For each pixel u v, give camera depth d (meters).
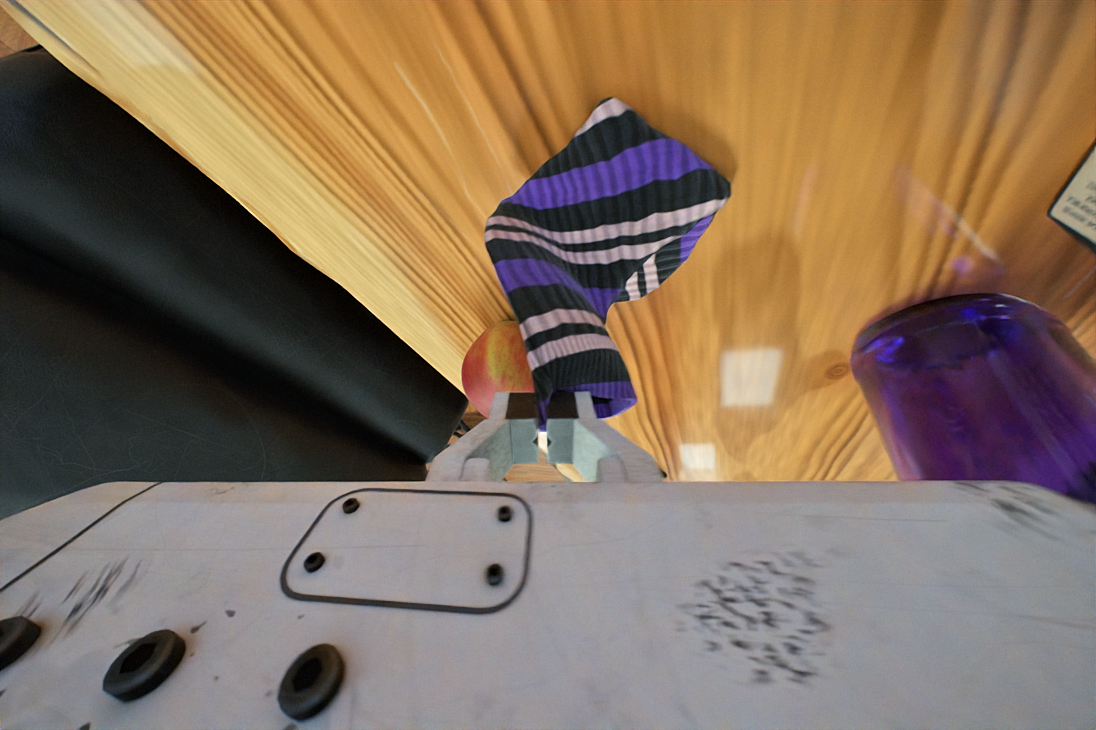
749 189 0.130
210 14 0.119
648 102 0.114
